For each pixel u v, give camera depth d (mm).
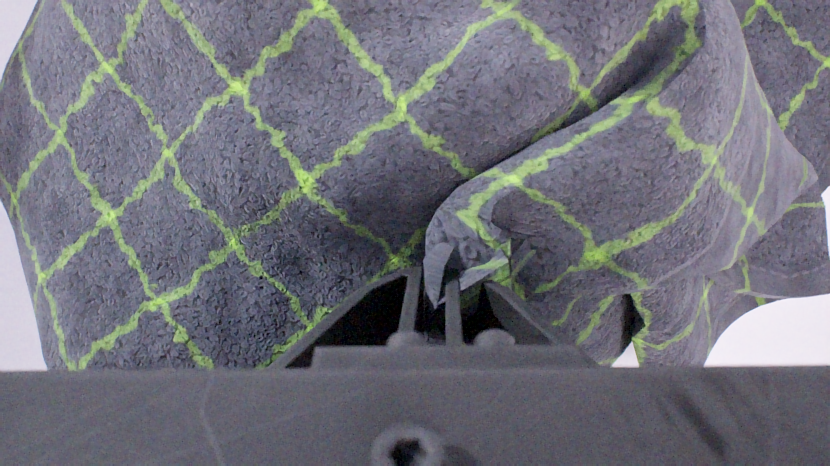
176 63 130
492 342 51
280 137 125
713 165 114
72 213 151
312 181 123
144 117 140
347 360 50
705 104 104
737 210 125
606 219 113
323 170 122
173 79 133
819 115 171
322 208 124
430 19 113
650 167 107
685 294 143
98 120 146
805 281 153
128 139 144
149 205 144
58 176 153
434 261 105
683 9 103
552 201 111
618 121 102
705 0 101
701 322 159
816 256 155
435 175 120
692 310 149
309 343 91
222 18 121
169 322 141
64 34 142
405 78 113
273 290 138
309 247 131
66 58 144
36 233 156
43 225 155
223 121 128
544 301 131
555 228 115
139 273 144
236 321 140
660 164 107
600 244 115
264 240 133
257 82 124
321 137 122
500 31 108
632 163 106
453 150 116
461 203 111
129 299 144
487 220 109
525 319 94
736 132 116
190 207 138
